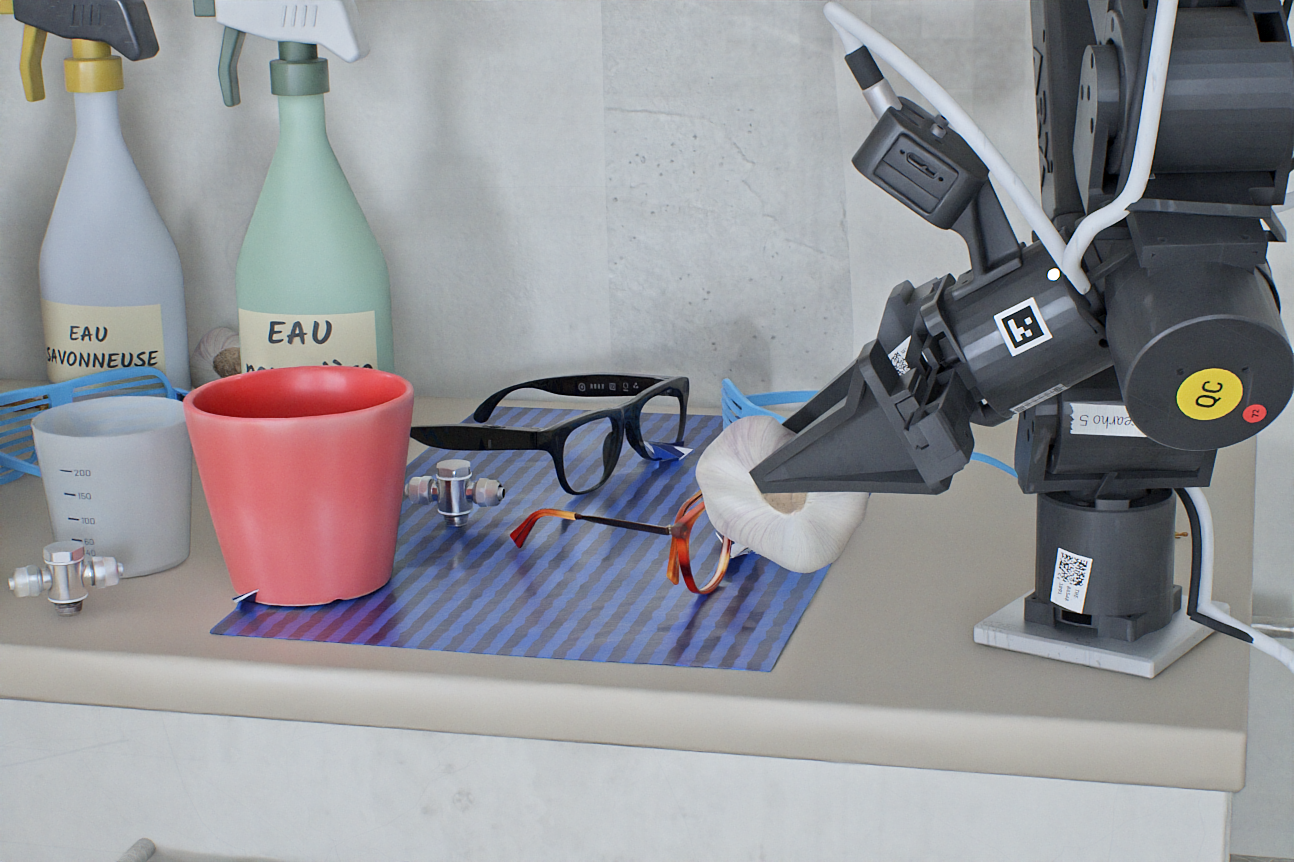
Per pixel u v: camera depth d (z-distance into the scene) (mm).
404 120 1504
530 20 1468
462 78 1488
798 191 1455
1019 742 1002
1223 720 990
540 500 1305
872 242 1453
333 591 1145
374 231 1528
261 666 1080
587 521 1267
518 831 1087
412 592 1164
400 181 1515
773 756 1033
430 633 1108
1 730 1139
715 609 1131
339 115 1513
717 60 1445
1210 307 851
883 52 899
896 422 914
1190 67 859
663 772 1062
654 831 1070
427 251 1523
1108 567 1050
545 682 1050
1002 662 1059
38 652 1106
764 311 1479
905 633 1097
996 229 945
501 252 1512
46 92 1558
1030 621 1079
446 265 1523
